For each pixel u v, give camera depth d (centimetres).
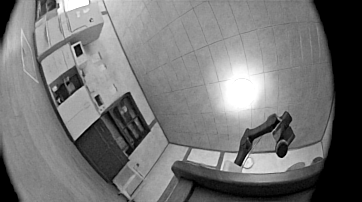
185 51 199.1
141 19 217.1
